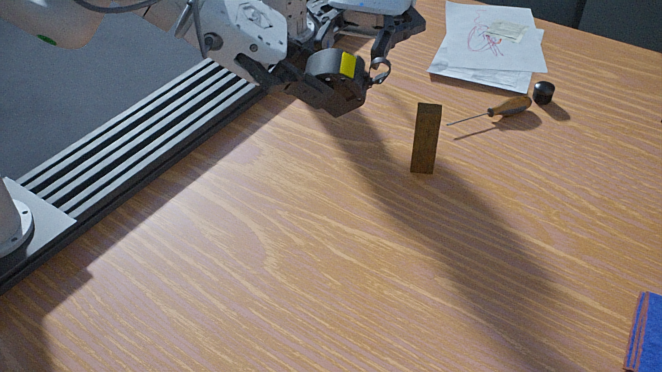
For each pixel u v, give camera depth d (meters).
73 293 0.885
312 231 0.972
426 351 0.813
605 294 0.880
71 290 0.889
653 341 0.812
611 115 1.193
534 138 1.142
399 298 0.876
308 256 0.934
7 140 2.454
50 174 1.013
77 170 1.020
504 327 0.840
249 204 1.017
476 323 0.845
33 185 0.994
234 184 1.053
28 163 2.351
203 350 0.816
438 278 0.902
